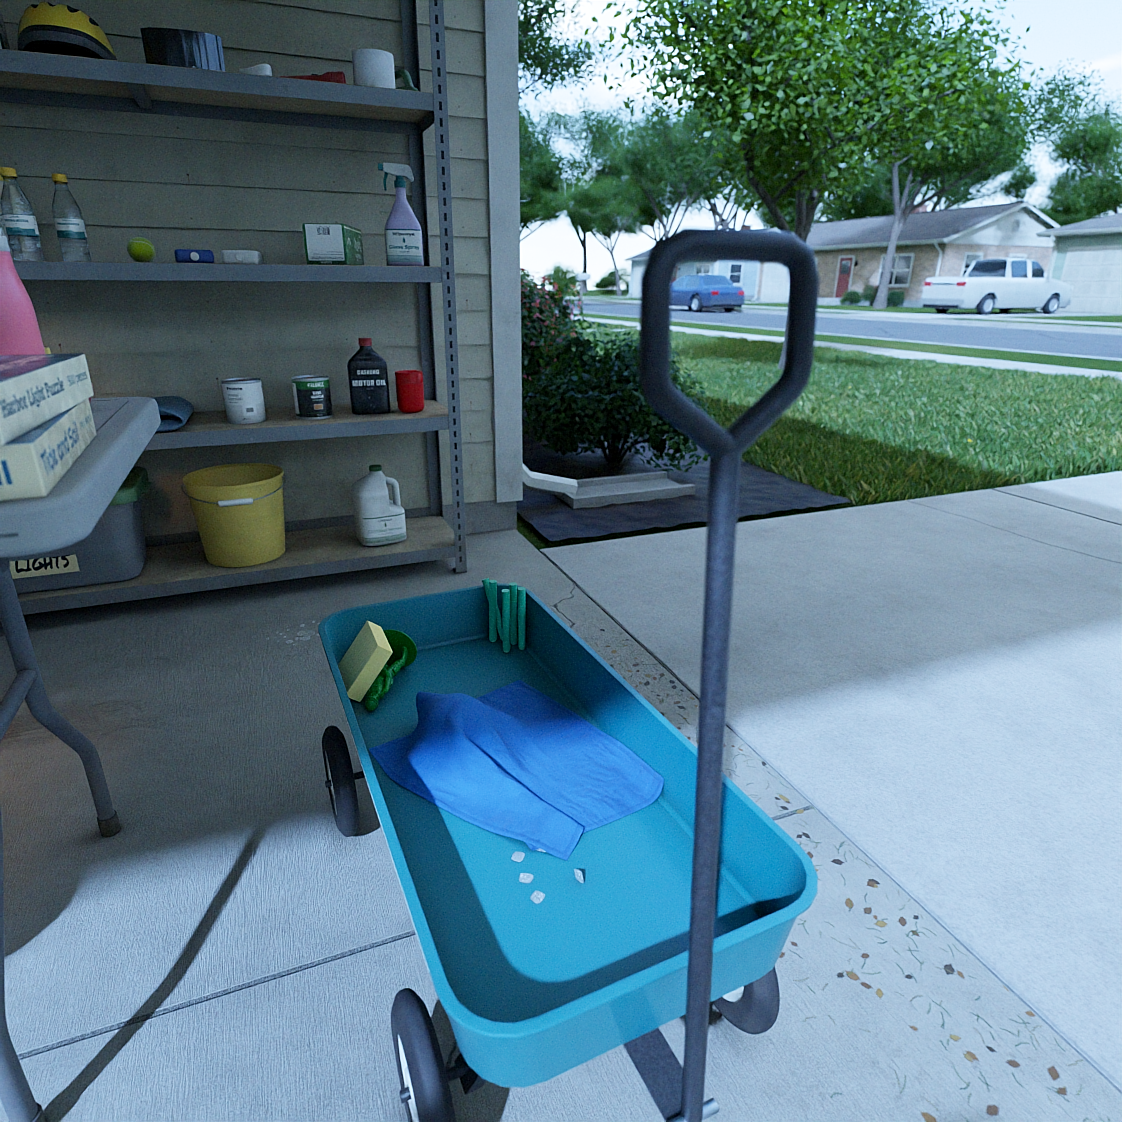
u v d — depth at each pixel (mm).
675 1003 653
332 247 1913
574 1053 613
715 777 512
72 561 1933
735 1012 880
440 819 917
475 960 726
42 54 1545
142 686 1678
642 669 1765
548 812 917
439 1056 709
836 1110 823
